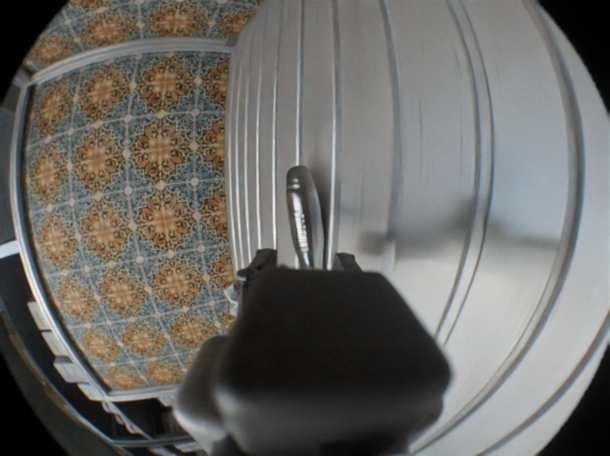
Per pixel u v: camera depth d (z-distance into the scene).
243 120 0.323
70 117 0.197
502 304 0.067
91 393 0.330
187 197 0.431
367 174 0.137
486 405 0.059
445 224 0.096
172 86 0.334
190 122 0.387
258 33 0.242
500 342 0.065
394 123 0.113
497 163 0.065
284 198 0.238
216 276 0.515
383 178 0.126
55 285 0.236
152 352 0.434
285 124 0.214
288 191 0.167
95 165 0.280
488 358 0.069
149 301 0.417
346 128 0.144
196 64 0.344
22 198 0.139
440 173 0.093
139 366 0.409
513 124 0.051
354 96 0.130
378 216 0.135
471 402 0.078
